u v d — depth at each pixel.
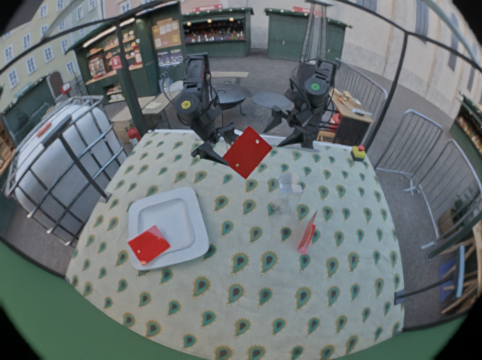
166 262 0.465
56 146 0.630
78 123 0.759
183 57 3.259
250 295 0.418
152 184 0.718
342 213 0.594
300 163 0.791
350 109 1.398
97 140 0.889
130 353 0.157
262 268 0.478
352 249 0.485
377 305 0.312
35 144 0.637
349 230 0.539
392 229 0.505
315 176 0.733
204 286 0.438
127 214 0.606
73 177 0.785
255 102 3.194
